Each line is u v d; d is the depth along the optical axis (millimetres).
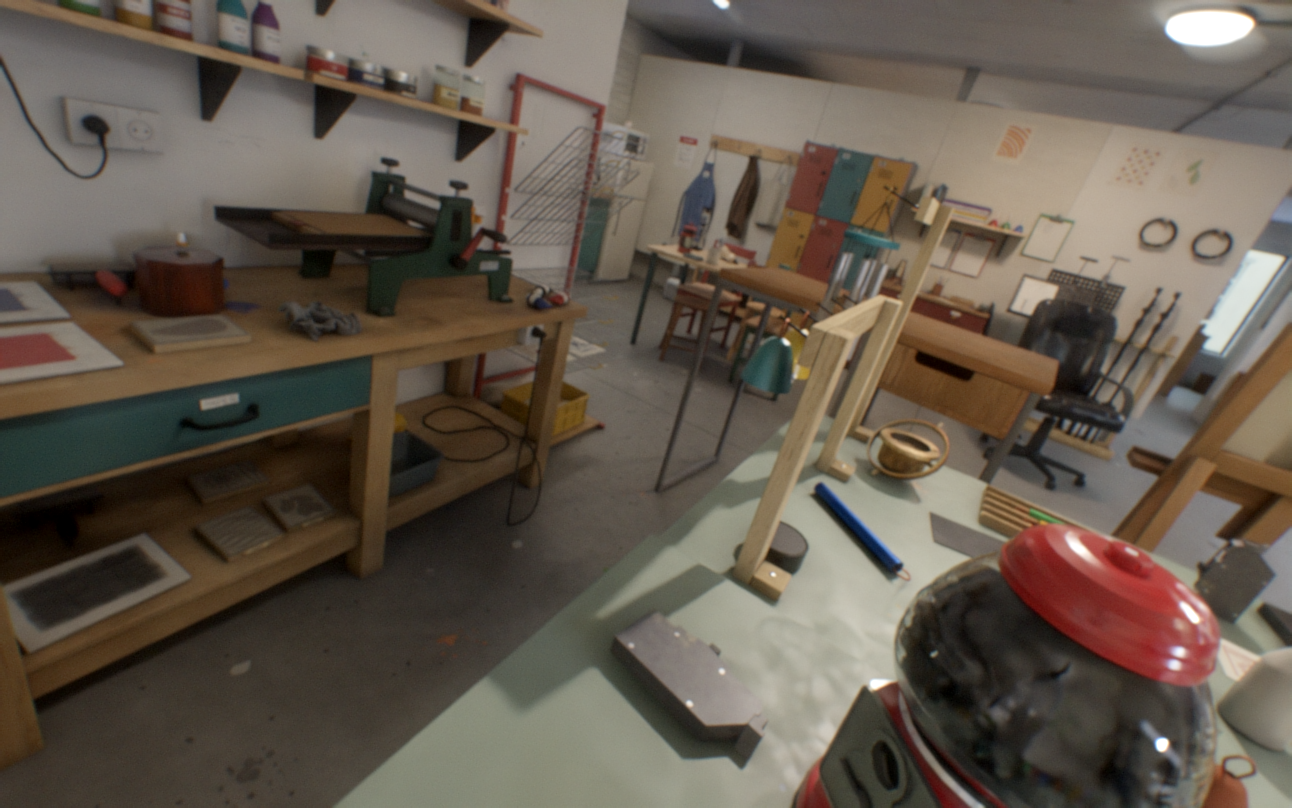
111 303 1095
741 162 5345
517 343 1723
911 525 890
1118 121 4716
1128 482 3788
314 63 1306
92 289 1133
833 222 4684
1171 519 1234
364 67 1386
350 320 1243
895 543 828
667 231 5921
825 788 365
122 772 1014
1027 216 4254
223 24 1140
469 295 1700
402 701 1253
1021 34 3391
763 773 408
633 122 5871
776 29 4554
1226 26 2525
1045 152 4119
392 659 1342
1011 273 4383
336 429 1823
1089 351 3531
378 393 1334
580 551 1855
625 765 390
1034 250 4262
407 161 1746
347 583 1516
